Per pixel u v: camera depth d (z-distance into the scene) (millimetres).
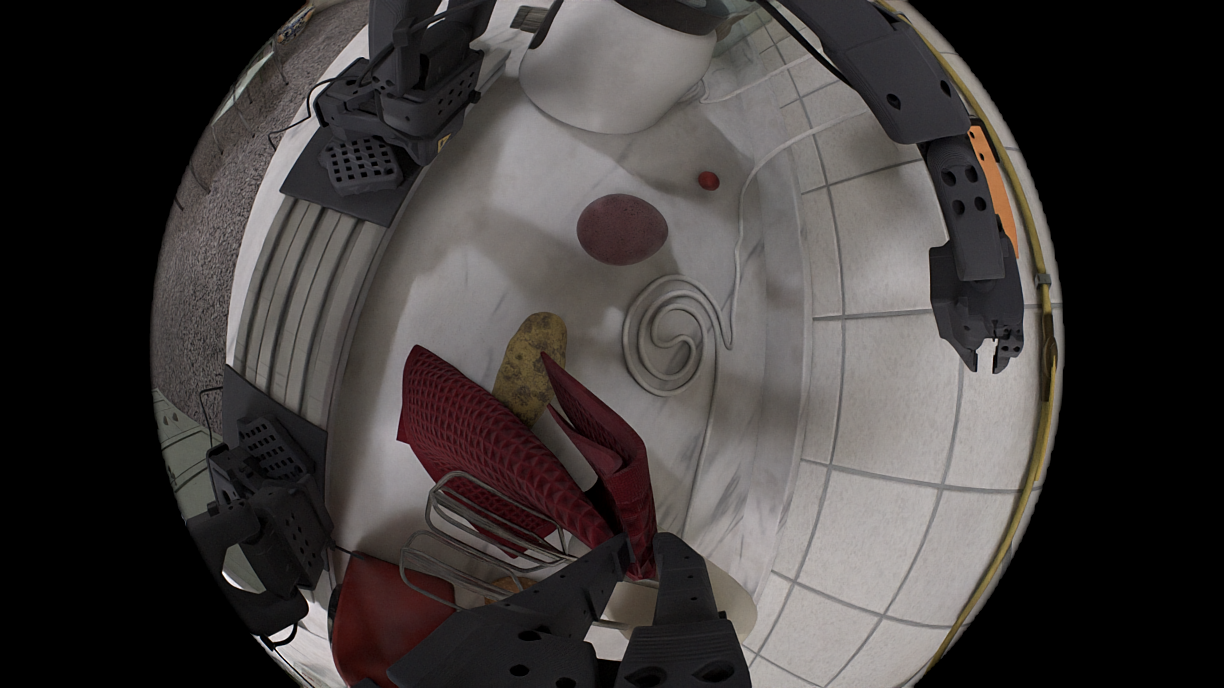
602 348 302
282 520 80
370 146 166
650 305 317
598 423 156
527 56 228
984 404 122
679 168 339
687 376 336
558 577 81
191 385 418
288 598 51
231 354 150
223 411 115
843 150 269
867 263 265
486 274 264
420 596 188
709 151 358
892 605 142
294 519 92
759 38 342
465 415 189
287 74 485
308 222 165
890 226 231
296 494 109
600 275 302
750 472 373
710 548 352
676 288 332
